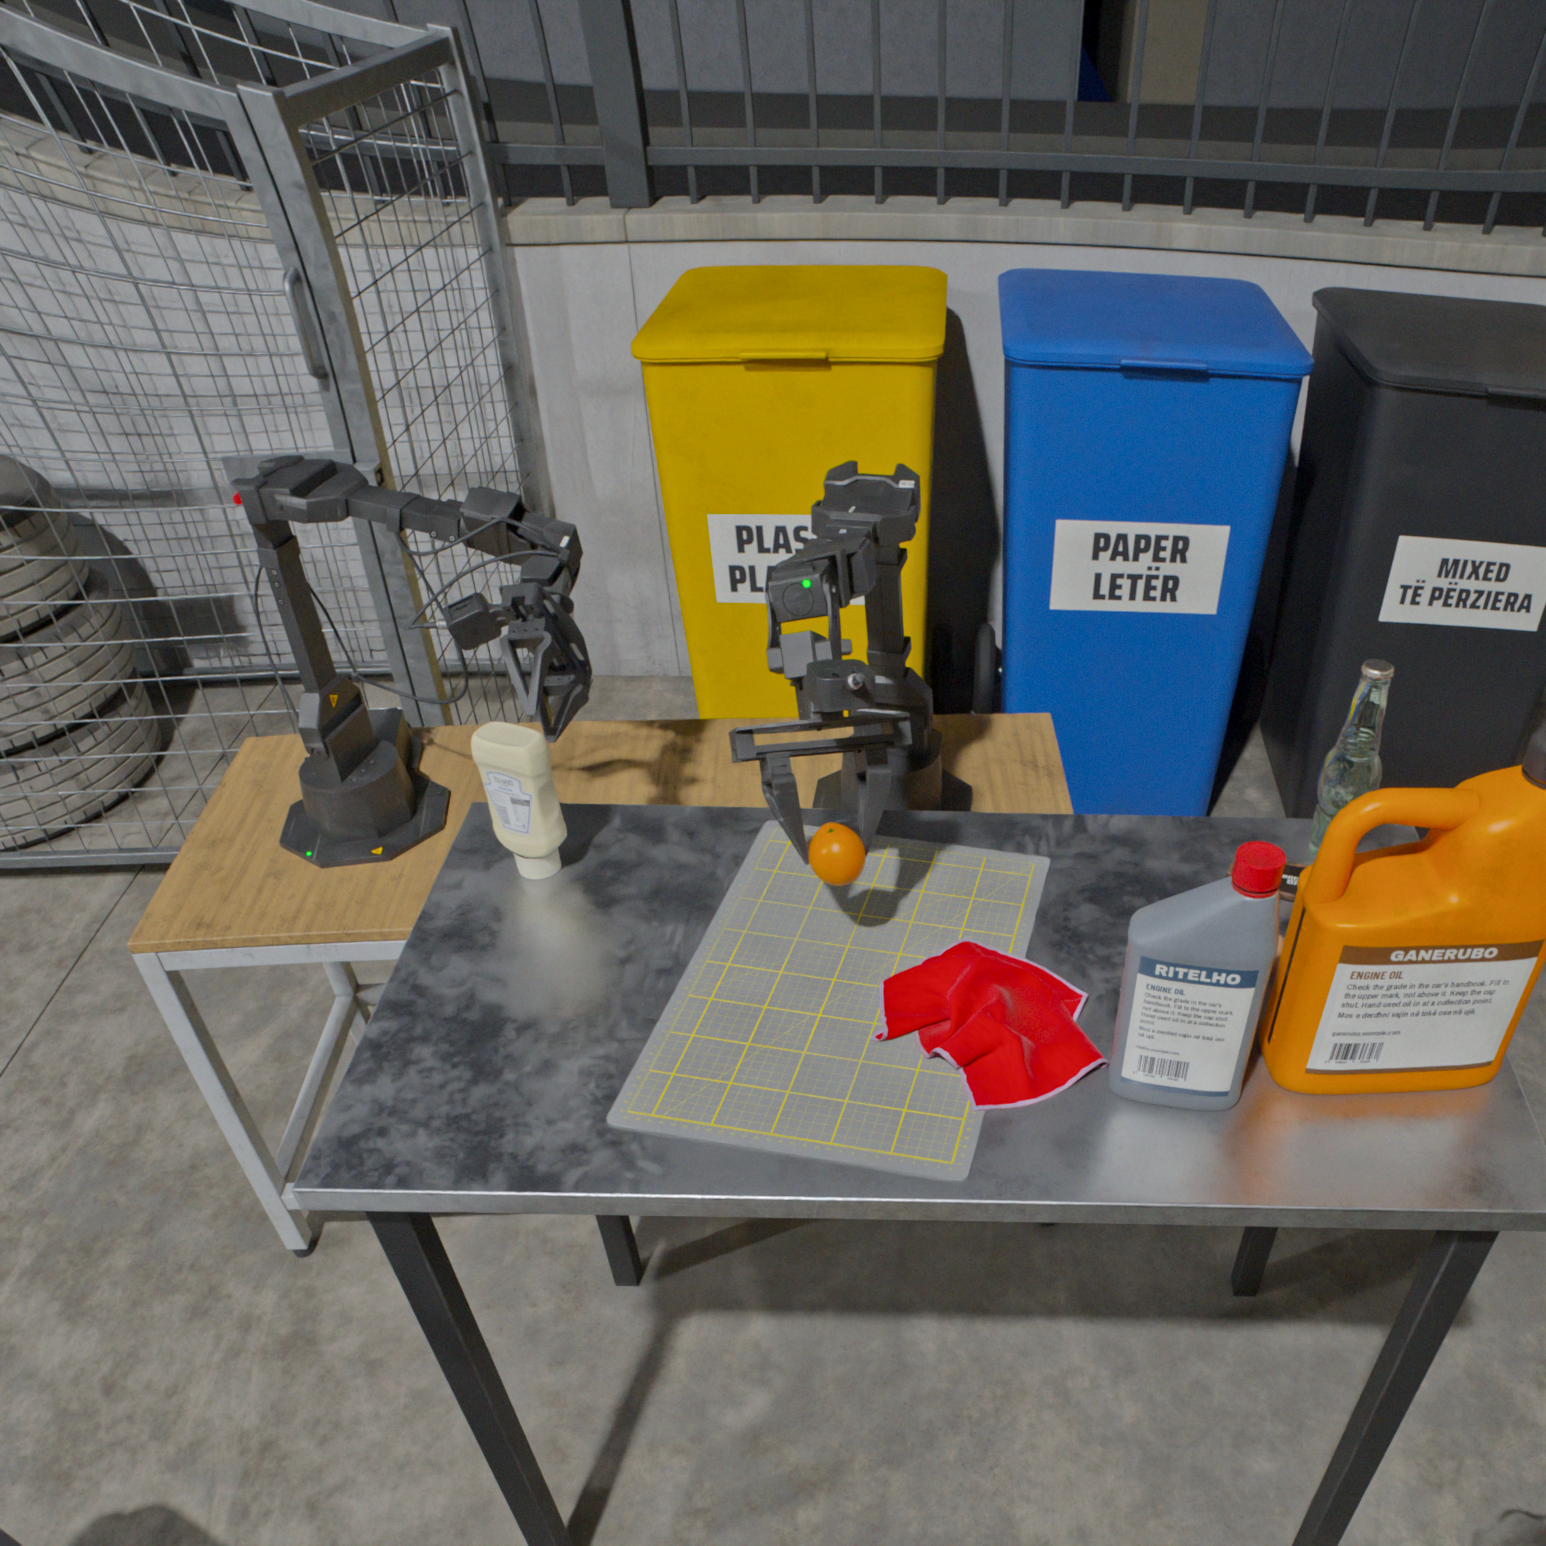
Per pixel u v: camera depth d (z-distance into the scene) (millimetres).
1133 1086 1069
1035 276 2293
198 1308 1844
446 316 2504
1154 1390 1787
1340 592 2324
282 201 1669
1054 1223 1981
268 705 3016
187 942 1480
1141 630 2360
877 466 2140
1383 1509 1675
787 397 2052
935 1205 1008
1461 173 2375
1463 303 2316
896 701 1554
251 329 2511
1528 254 2398
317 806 1563
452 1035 1120
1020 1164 1032
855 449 2118
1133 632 2363
